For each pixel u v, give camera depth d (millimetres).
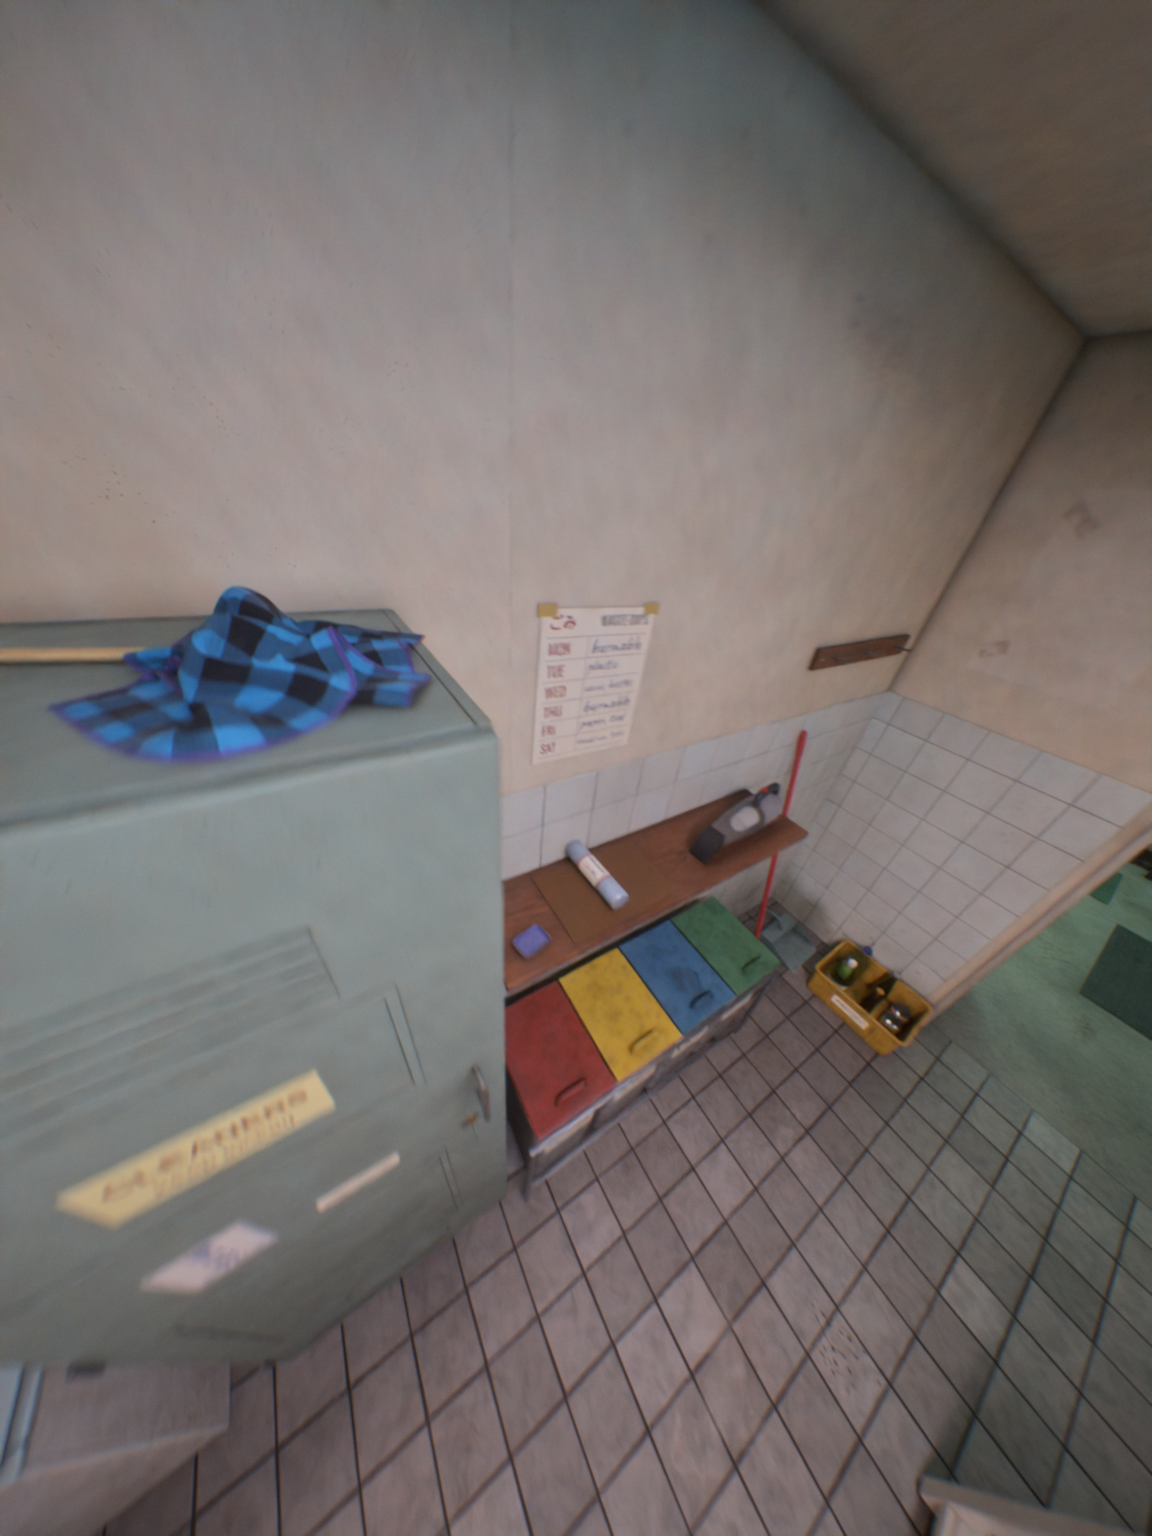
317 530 526
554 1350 1158
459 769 349
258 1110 450
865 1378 1172
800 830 1388
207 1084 391
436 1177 881
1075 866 1441
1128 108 546
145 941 288
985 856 1643
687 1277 1290
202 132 350
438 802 356
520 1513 971
